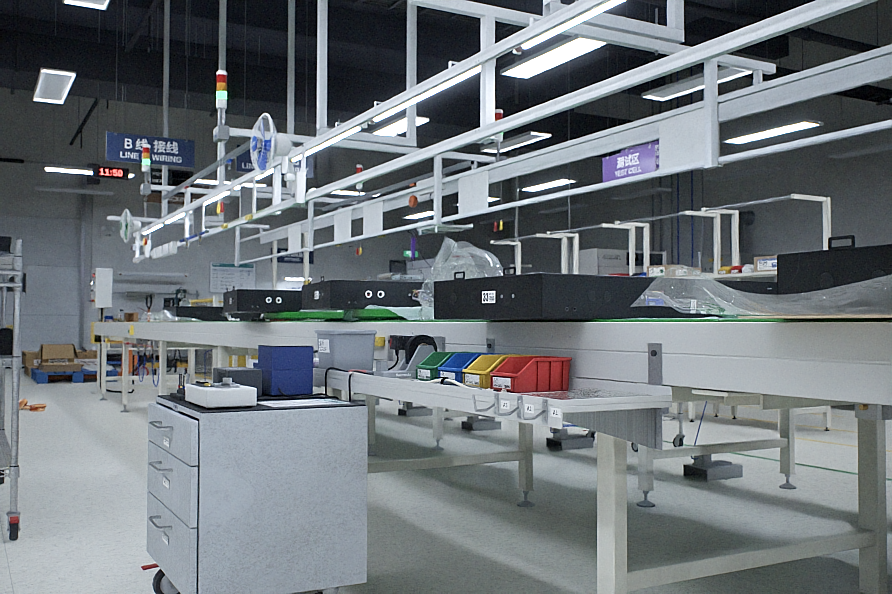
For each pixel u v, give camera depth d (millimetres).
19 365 3239
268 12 12337
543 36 3021
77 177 15876
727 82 14553
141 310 16350
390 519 3560
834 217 12718
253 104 11331
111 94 10855
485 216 19985
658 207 15953
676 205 15550
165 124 9996
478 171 5563
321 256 18073
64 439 5974
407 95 3759
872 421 2366
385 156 18822
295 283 17792
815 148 13022
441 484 4340
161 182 10625
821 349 1428
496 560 2947
